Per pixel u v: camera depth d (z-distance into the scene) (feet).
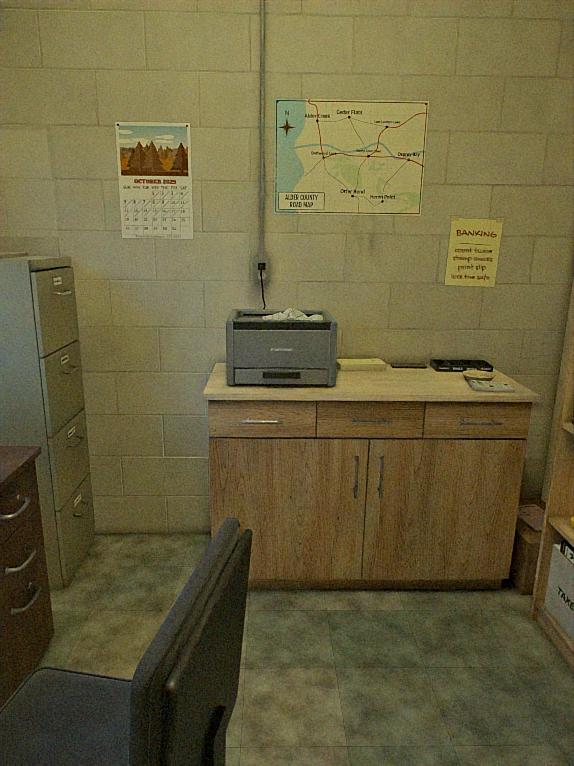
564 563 6.444
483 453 6.996
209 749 3.009
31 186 7.620
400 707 5.746
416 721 5.582
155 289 8.015
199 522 9.000
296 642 6.650
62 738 3.611
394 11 7.150
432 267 8.007
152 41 7.188
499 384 7.052
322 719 5.592
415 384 7.191
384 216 7.810
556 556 6.613
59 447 7.273
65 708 3.828
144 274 7.957
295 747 5.282
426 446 6.957
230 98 7.380
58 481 7.245
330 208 7.762
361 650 6.534
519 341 8.316
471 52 7.290
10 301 6.567
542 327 8.266
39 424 6.972
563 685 6.056
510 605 7.369
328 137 7.521
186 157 7.554
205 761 3.036
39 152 7.509
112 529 9.004
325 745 5.307
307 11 7.132
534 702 5.829
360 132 7.512
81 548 8.152
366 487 7.128
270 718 5.597
